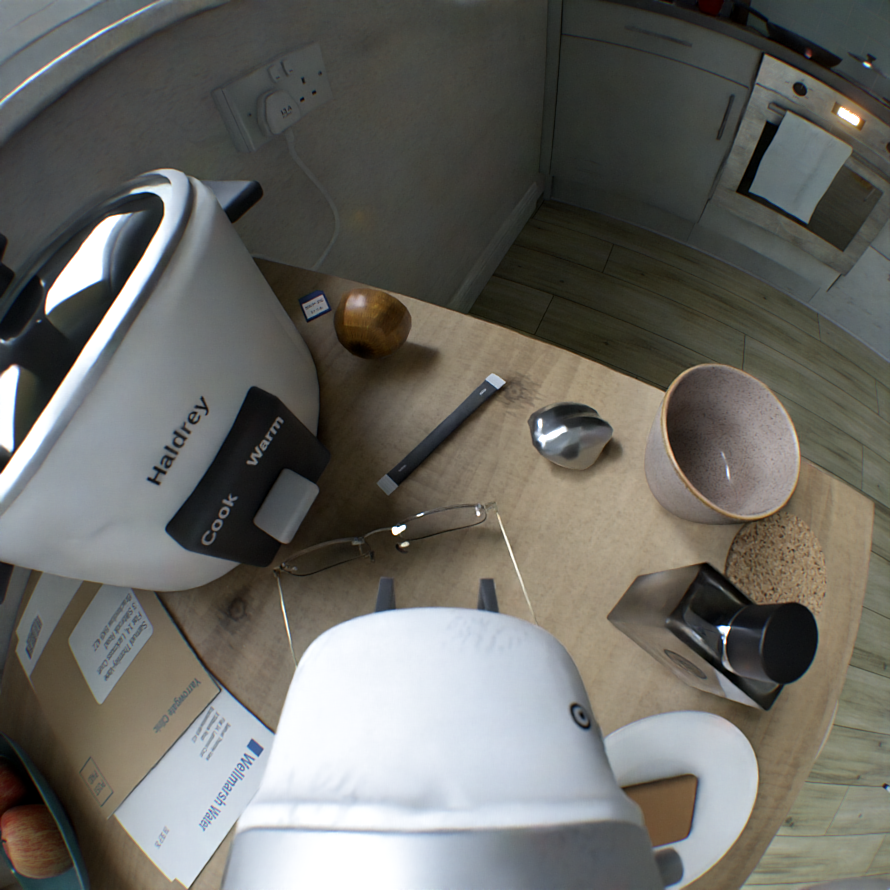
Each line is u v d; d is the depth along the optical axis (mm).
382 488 244
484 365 280
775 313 1168
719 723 159
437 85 561
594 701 190
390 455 258
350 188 531
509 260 1314
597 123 1014
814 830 472
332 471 257
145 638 212
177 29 171
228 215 177
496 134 867
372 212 610
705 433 232
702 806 145
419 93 536
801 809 527
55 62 80
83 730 178
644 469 224
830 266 905
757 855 120
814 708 162
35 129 123
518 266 1300
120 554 129
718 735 157
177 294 112
